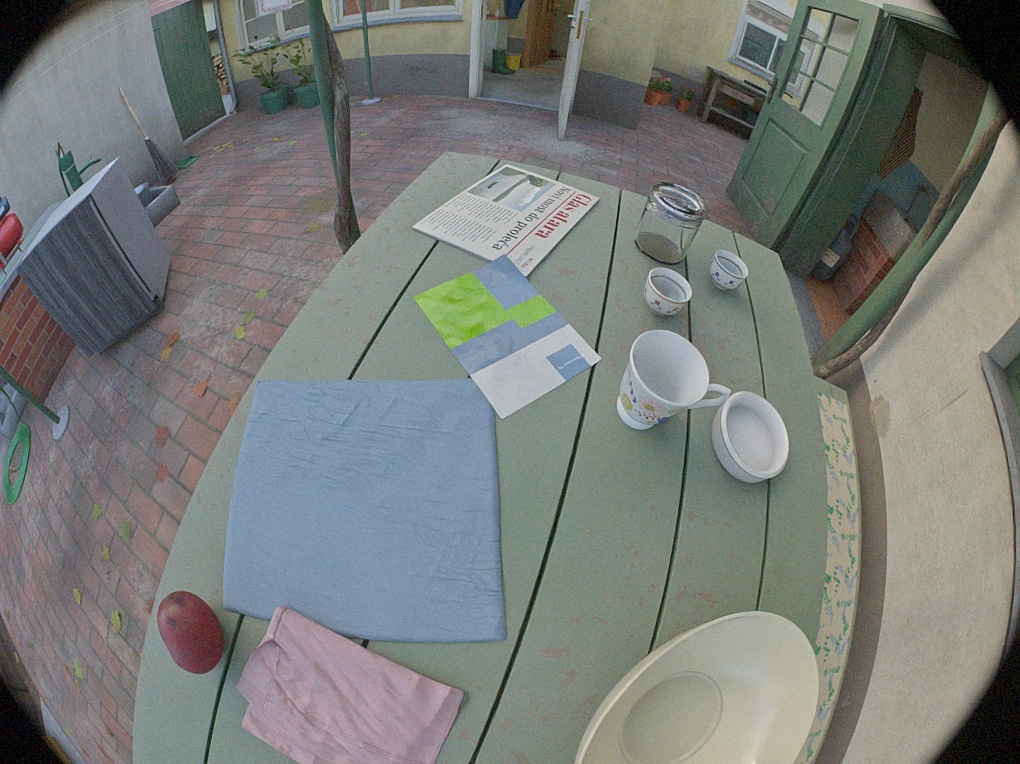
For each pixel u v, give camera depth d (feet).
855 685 1.395
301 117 9.198
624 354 1.490
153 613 0.763
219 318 4.536
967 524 0.960
